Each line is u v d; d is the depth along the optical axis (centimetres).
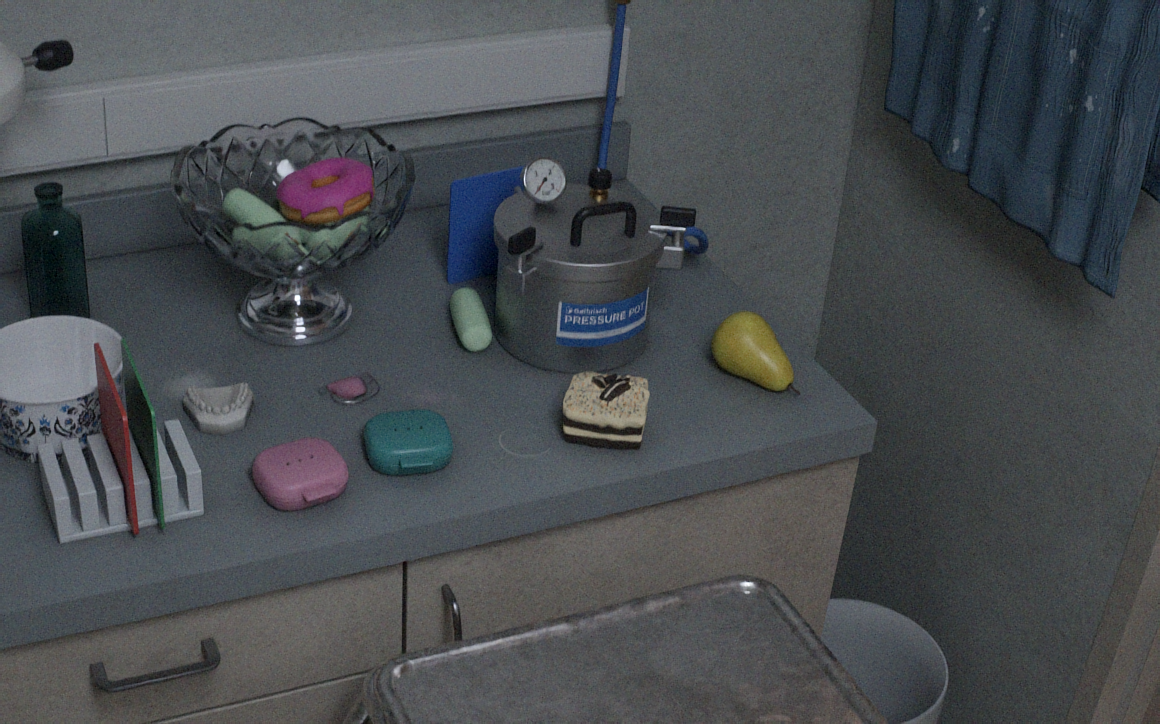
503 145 197.4
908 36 196.2
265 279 180.4
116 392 136.2
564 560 158.2
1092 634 193.5
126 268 180.2
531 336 167.6
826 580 177.6
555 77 194.3
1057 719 202.3
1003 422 203.4
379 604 150.8
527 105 195.1
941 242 208.9
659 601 152.3
